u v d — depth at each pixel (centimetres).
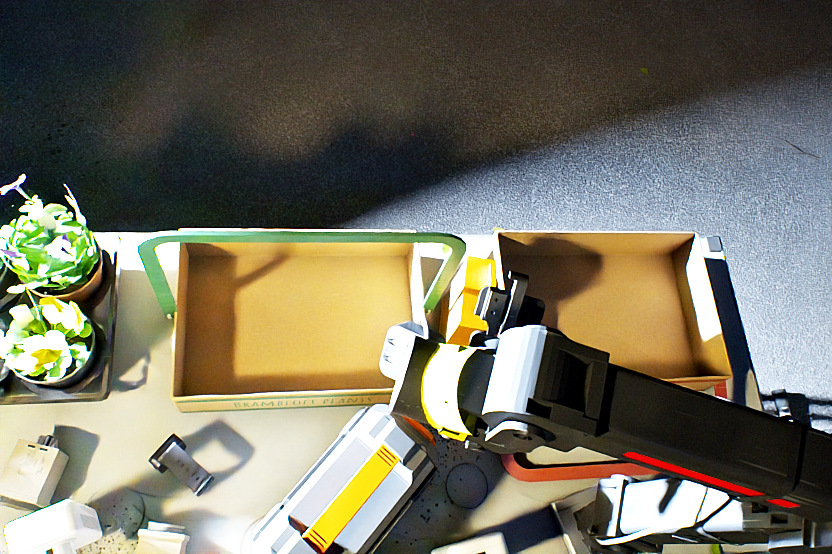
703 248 109.2
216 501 83.4
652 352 100.4
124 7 190.4
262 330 91.6
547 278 101.8
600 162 199.1
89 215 166.9
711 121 212.0
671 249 105.4
